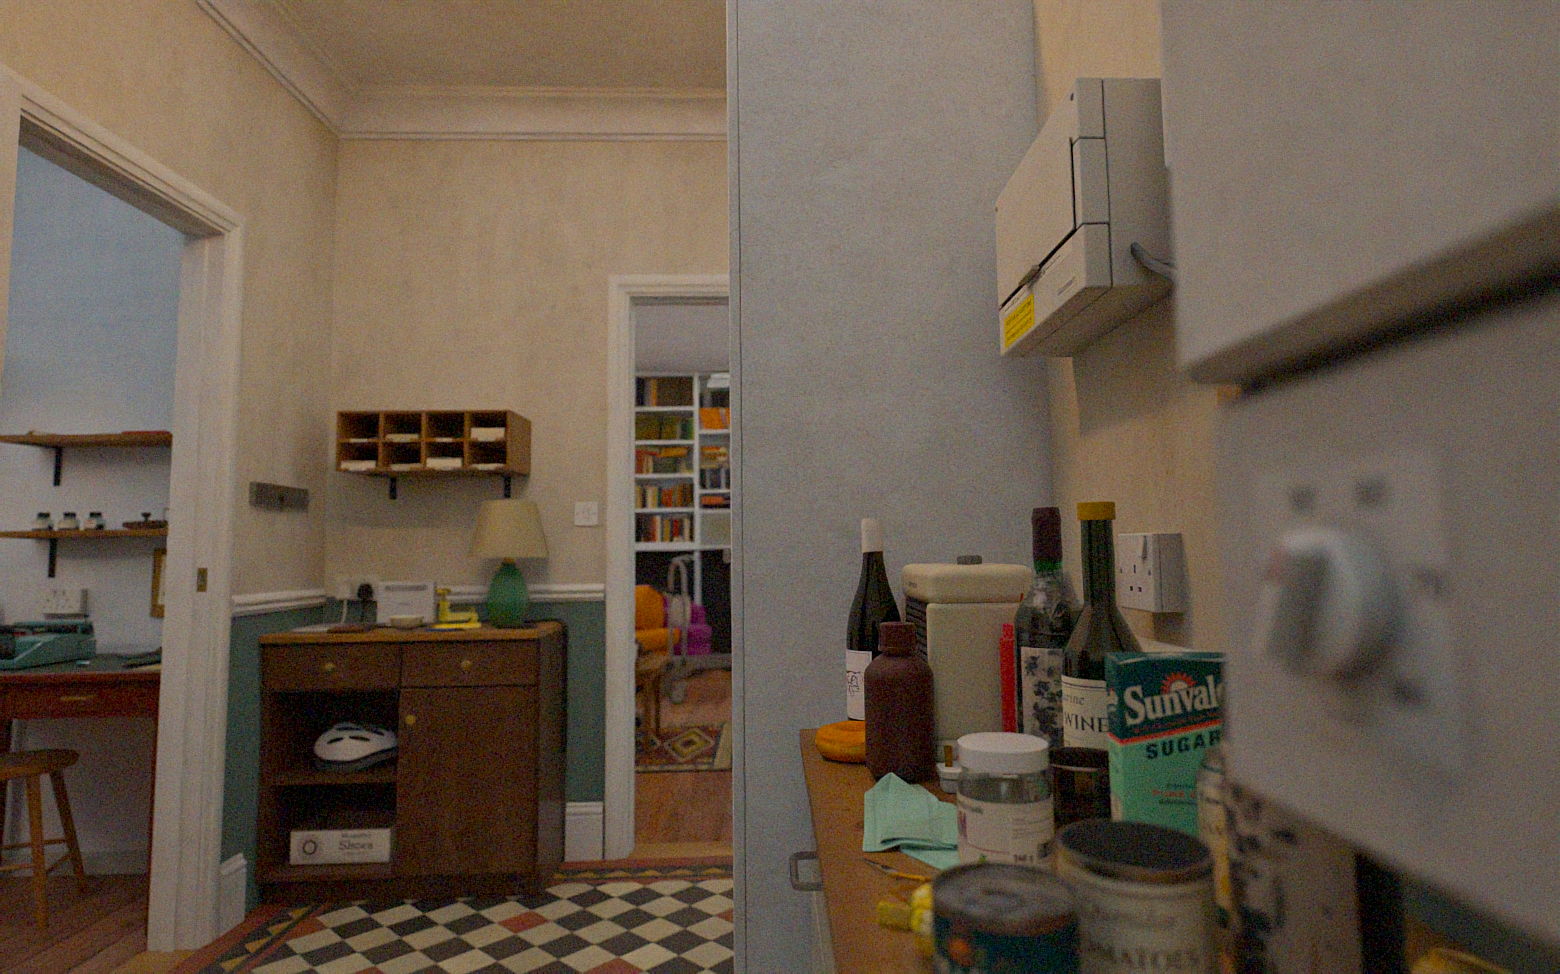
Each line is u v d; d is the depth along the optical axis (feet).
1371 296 0.666
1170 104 0.977
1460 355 0.612
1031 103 4.478
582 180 10.279
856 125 4.431
